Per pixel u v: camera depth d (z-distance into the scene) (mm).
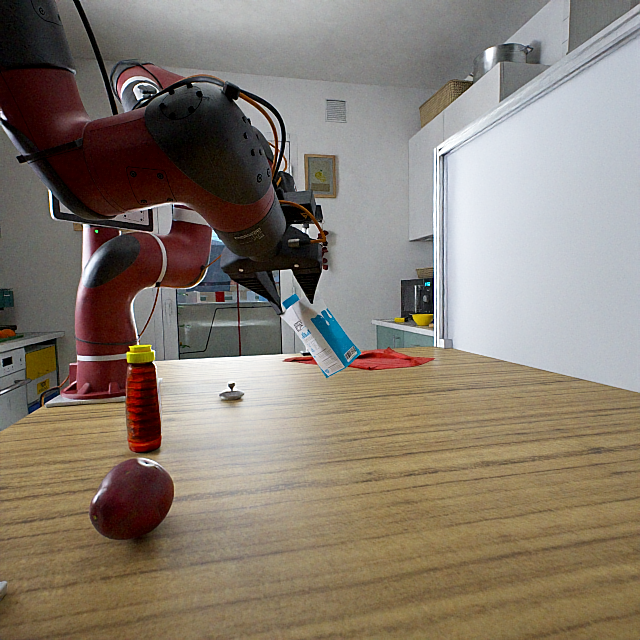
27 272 2545
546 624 311
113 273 955
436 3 2124
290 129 2818
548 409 844
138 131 366
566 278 1151
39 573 381
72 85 396
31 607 341
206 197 401
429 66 2704
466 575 363
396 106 2962
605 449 635
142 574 374
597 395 946
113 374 1006
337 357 693
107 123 377
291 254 536
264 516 462
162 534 434
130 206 406
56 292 2583
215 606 333
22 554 410
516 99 1265
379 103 2936
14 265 2529
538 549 397
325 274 2926
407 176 3010
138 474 425
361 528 435
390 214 3000
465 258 1621
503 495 499
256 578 364
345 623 314
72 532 444
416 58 2608
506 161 1374
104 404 959
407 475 556
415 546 404
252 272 584
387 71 2749
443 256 1752
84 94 2554
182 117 351
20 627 321
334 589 348
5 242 2512
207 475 570
